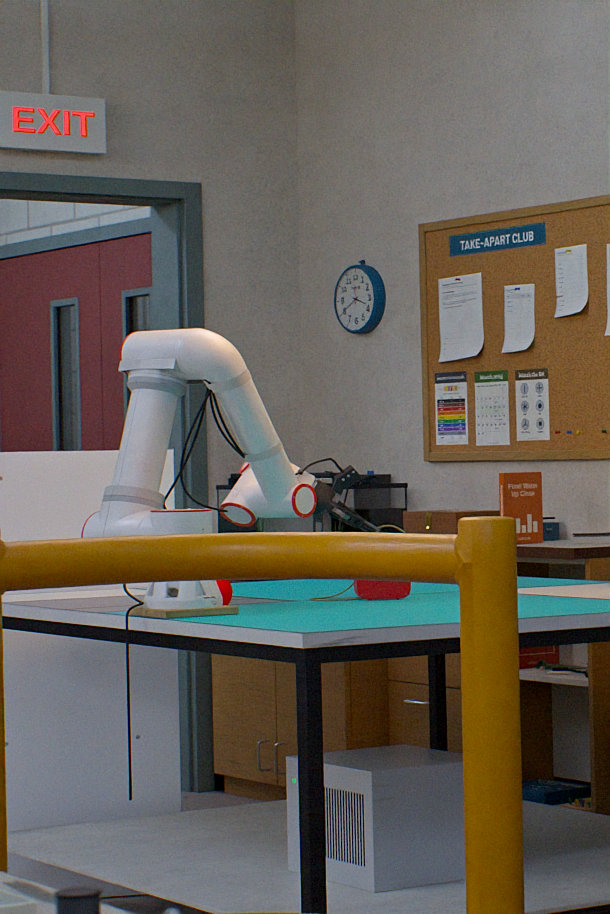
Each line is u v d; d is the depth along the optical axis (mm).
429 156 6995
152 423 4658
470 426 6816
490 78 6745
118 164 7223
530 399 6583
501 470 6721
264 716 7041
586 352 6381
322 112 7470
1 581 3293
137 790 5605
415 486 7071
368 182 7261
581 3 6406
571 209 6418
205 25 7411
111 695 5591
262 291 7504
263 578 3512
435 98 6967
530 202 6599
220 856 4946
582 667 6334
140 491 4607
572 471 6458
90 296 8782
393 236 7153
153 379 4669
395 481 7157
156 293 7494
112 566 3417
